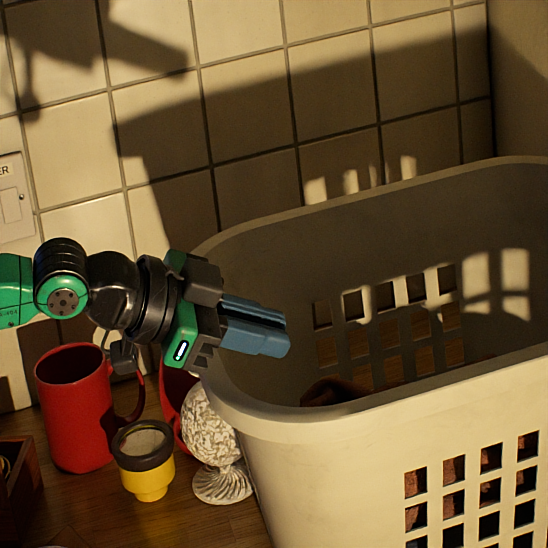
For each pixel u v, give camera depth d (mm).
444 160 1562
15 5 1367
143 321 959
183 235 1507
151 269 964
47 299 937
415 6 1484
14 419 1517
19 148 1420
